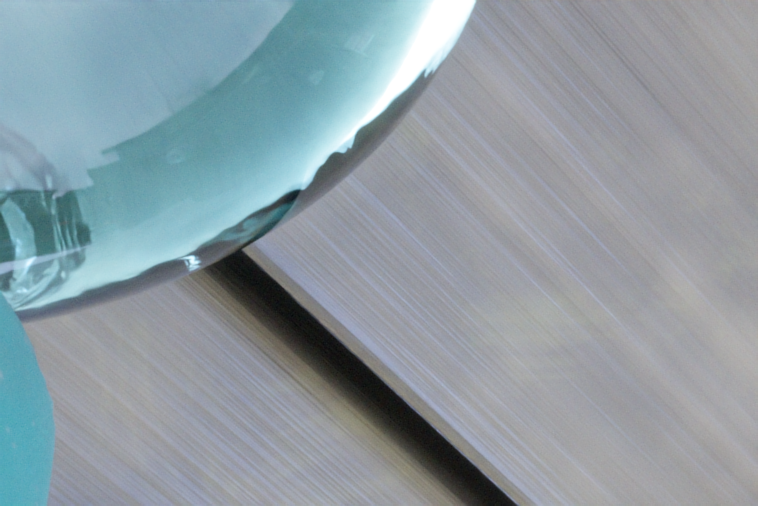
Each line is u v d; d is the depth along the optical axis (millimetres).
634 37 164
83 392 164
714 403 180
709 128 169
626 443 179
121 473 168
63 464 166
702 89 167
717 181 171
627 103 166
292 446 171
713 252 173
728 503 184
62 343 162
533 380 174
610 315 173
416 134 162
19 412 73
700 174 170
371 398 186
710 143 169
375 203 164
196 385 167
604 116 166
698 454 181
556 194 168
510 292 170
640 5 163
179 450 169
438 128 163
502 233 168
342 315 167
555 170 167
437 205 165
